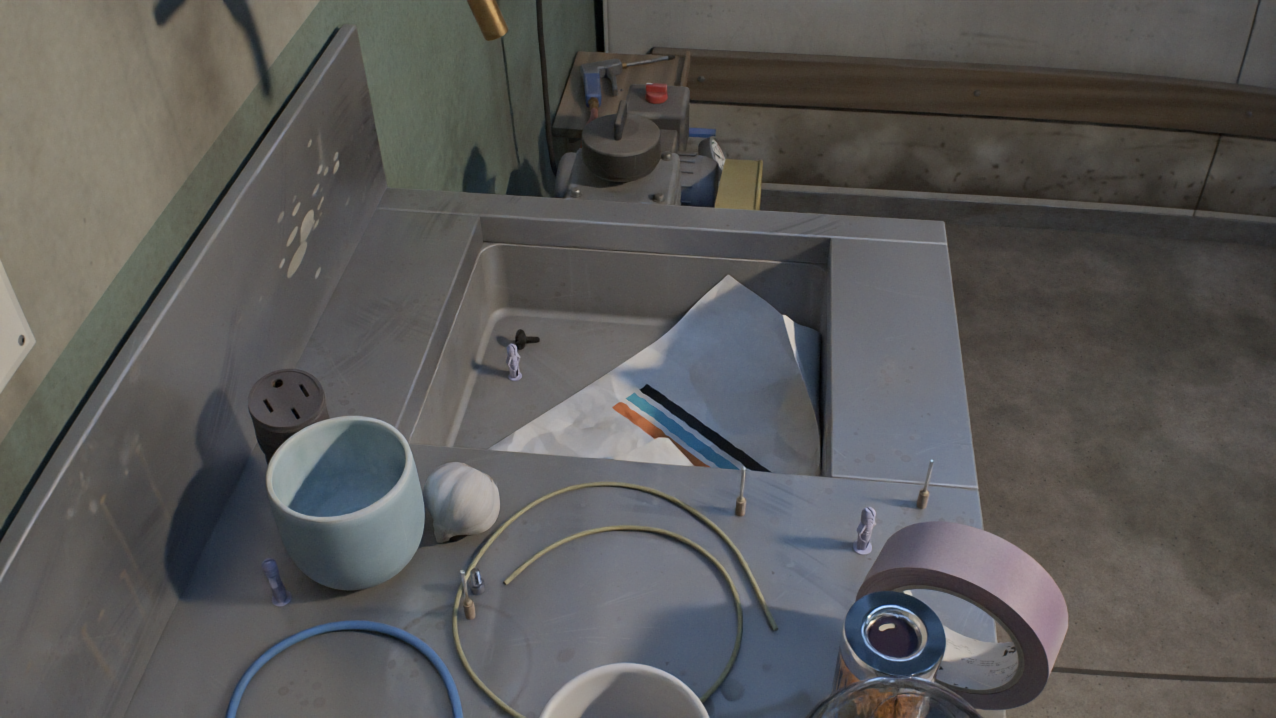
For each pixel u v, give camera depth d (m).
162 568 0.689
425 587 0.719
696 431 0.968
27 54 0.543
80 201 0.606
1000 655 0.645
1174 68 2.168
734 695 0.661
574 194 1.249
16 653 0.541
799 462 0.937
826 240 0.992
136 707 0.656
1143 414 2.035
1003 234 2.438
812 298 1.034
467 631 0.695
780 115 2.344
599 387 1.008
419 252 0.977
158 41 0.671
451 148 1.317
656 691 0.561
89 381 0.628
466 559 0.735
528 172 1.751
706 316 1.057
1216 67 2.153
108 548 0.626
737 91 2.285
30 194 0.560
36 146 0.561
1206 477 1.922
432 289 0.940
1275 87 2.159
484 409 0.992
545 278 1.058
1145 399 2.064
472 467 0.794
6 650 0.532
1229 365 2.129
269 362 0.823
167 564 0.695
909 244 0.980
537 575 0.725
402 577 0.725
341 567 0.678
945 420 0.823
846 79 2.240
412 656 0.682
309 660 0.681
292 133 0.833
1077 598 1.744
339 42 0.919
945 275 0.948
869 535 0.726
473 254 1.003
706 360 1.035
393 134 1.112
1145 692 1.620
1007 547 0.600
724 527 0.752
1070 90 2.198
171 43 0.686
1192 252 2.389
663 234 1.008
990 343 2.180
